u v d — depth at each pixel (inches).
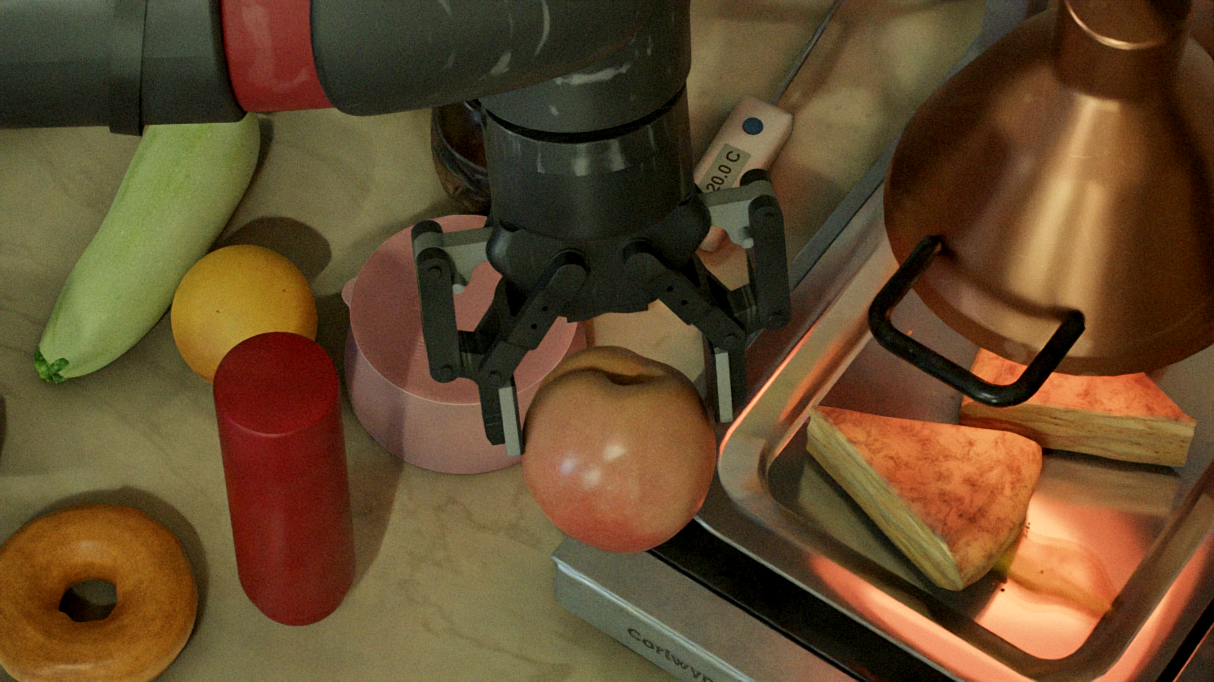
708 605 61.49
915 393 64.04
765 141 69.28
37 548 62.84
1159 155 54.21
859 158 69.96
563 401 50.77
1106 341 55.79
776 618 61.35
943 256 56.33
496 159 47.72
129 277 65.63
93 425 66.02
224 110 40.14
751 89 70.91
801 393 63.62
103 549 63.02
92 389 66.48
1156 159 54.22
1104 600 61.64
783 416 63.34
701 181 68.65
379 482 65.43
